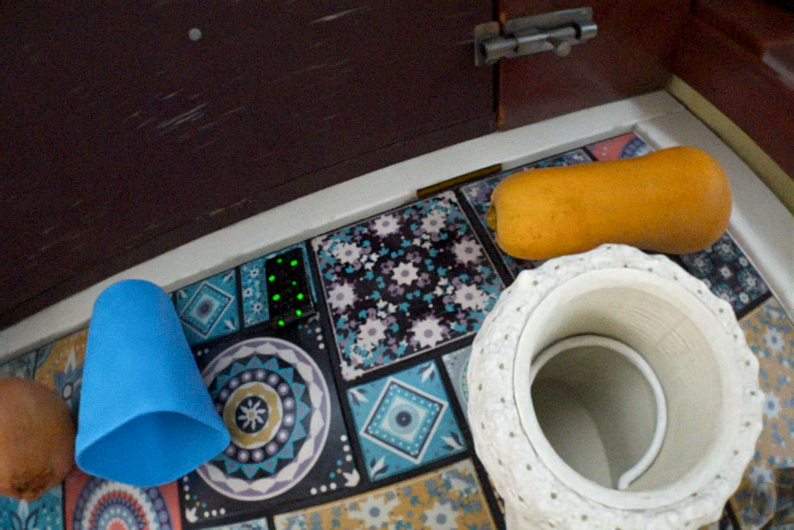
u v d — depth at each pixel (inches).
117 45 5.56
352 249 9.05
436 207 9.30
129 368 5.63
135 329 6.37
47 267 8.76
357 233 9.29
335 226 9.91
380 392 7.08
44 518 6.28
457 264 8.32
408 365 7.33
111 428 4.82
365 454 6.48
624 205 6.29
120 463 6.00
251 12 6.07
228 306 8.80
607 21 8.00
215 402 7.49
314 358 7.70
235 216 10.00
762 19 7.35
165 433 7.16
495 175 9.59
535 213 6.67
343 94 8.07
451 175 9.80
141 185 8.11
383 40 7.31
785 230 6.99
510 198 6.94
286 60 7.06
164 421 7.32
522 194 6.81
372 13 6.77
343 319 8.08
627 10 7.81
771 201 7.52
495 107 9.84
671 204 6.01
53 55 5.11
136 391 5.29
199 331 8.55
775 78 6.38
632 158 6.76
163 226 9.28
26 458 5.19
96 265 9.57
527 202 6.73
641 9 7.83
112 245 9.11
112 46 5.54
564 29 7.70
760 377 5.53
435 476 6.07
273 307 8.16
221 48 6.42
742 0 8.16
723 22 7.62
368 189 10.04
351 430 6.81
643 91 10.25
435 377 7.06
